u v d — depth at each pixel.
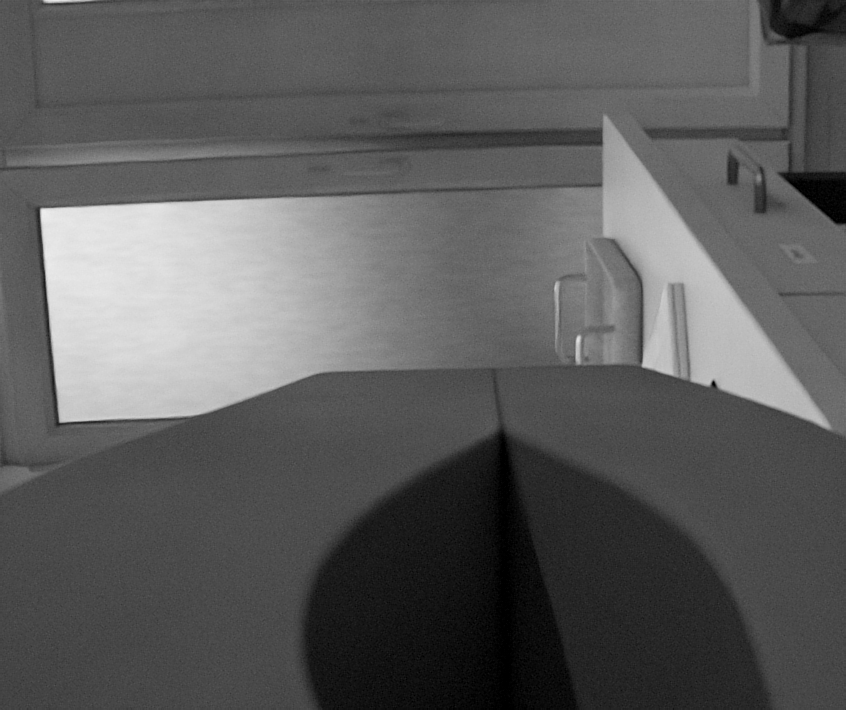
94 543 0.082
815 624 0.072
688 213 1.233
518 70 4.033
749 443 0.098
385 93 4.045
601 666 0.097
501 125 4.051
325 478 0.093
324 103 4.034
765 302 0.973
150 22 3.990
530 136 4.082
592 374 0.123
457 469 0.098
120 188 3.994
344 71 4.031
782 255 1.162
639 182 1.459
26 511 0.087
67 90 4.038
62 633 0.073
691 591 0.083
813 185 1.695
